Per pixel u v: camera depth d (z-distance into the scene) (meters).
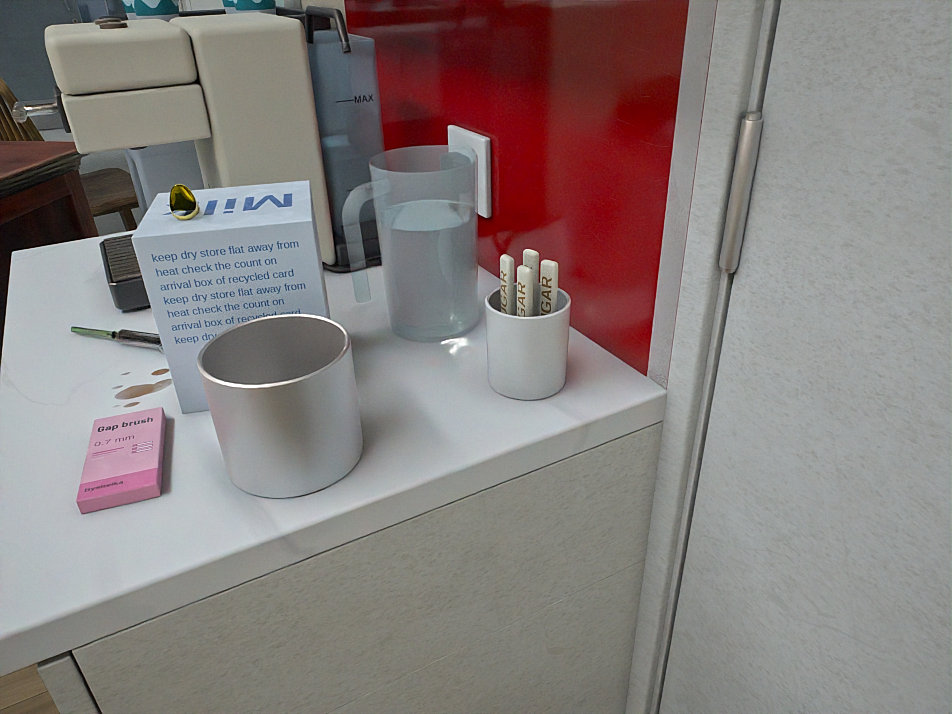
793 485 0.496
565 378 0.577
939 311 0.373
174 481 0.488
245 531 0.443
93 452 0.500
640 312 0.571
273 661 0.485
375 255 0.828
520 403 0.560
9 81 5.863
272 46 0.677
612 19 0.510
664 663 0.713
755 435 0.516
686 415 0.560
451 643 0.574
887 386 0.411
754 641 0.579
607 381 0.584
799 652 0.536
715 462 0.563
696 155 0.474
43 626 0.388
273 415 0.433
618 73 0.520
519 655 0.631
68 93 0.618
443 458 0.501
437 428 0.533
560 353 0.551
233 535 0.440
